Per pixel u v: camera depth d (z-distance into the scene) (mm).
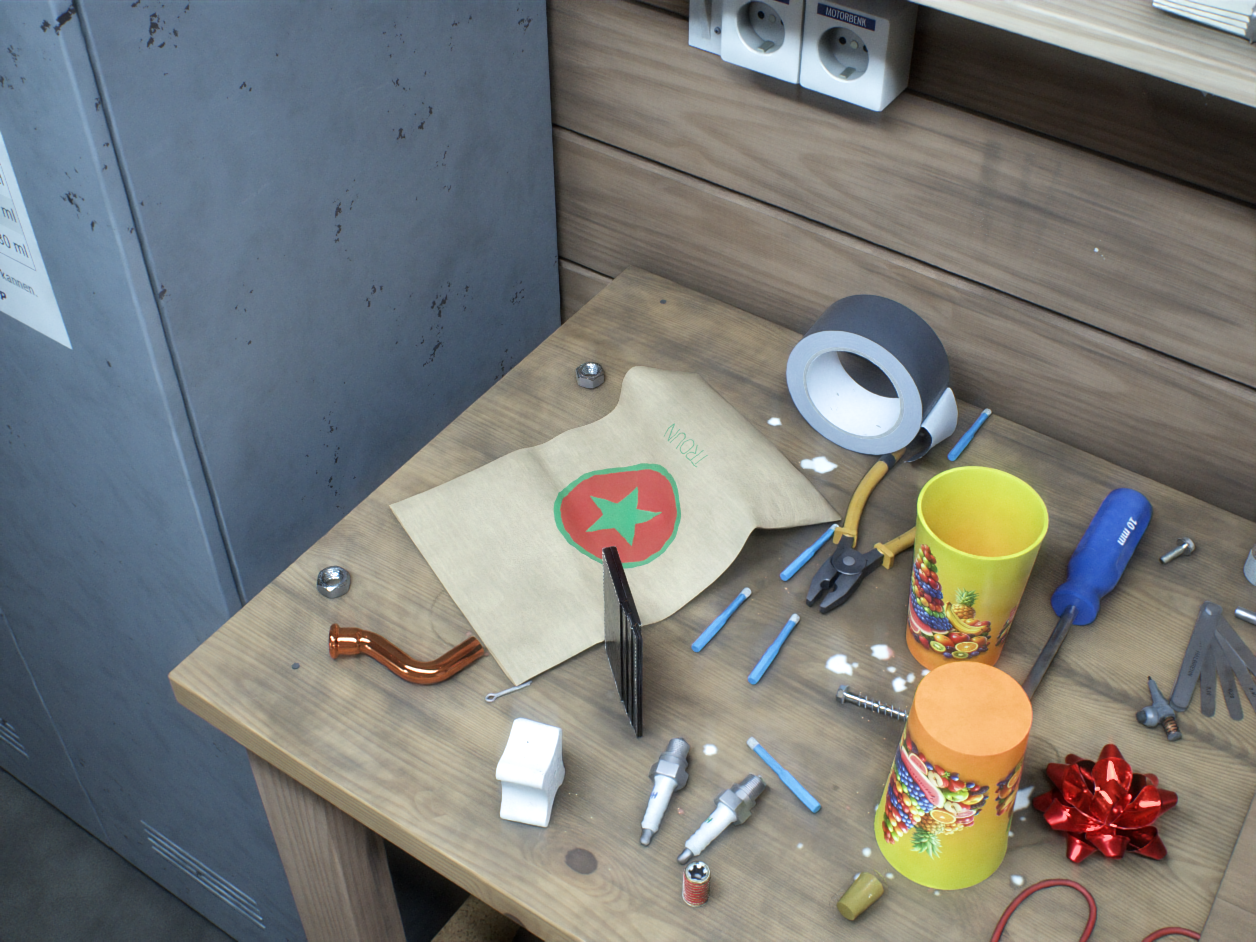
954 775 820
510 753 899
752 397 1200
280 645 1023
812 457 1151
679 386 1152
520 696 992
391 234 1155
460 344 1299
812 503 1086
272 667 1009
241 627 1034
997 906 880
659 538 1084
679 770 926
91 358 1047
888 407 1158
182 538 1140
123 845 1793
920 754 830
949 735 815
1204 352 1054
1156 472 1142
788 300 1259
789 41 1050
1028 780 942
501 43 1174
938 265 1146
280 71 983
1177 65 761
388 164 1117
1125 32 770
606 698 990
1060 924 871
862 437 1139
